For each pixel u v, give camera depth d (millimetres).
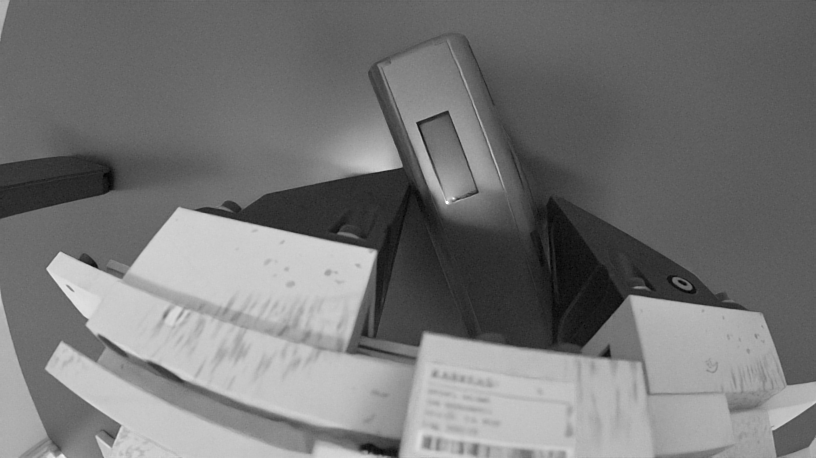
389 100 98
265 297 54
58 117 210
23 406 321
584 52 146
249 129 180
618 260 81
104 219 214
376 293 74
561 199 118
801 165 128
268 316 51
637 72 142
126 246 213
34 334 283
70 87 202
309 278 57
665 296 64
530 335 103
